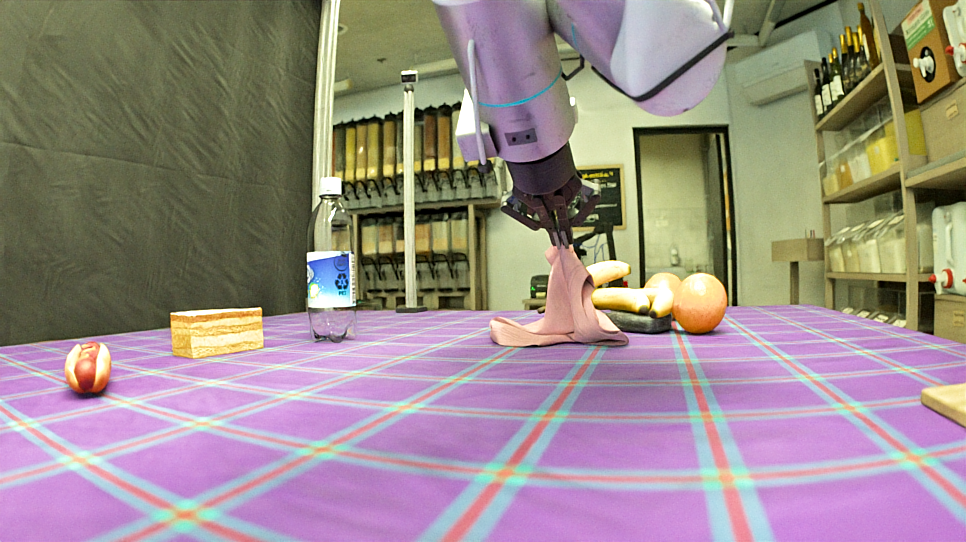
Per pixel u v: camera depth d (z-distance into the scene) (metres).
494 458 0.253
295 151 1.348
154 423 0.284
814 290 2.914
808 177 2.915
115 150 0.776
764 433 0.250
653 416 0.310
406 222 1.300
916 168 1.347
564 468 0.235
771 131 3.205
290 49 1.294
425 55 3.858
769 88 3.001
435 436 0.292
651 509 0.182
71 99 0.663
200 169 1.014
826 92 2.110
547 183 0.567
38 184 0.615
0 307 0.533
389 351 0.634
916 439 0.188
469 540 0.168
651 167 6.178
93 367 0.322
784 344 0.534
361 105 4.579
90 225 0.731
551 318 0.666
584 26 0.348
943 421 0.199
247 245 1.173
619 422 0.303
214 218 1.055
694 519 0.168
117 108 0.769
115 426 0.265
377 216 4.351
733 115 3.570
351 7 2.967
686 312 0.658
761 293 3.404
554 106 0.490
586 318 0.625
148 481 0.193
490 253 4.218
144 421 0.285
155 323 0.890
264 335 0.811
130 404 0.322
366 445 0.274
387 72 4.163
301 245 1.382
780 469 0.198
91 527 0.138
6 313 0.544
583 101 3.962
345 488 0.213
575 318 0.638
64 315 0.676
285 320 1.108
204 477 0.209
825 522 0.142
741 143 3.518
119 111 0.775
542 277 3.676
